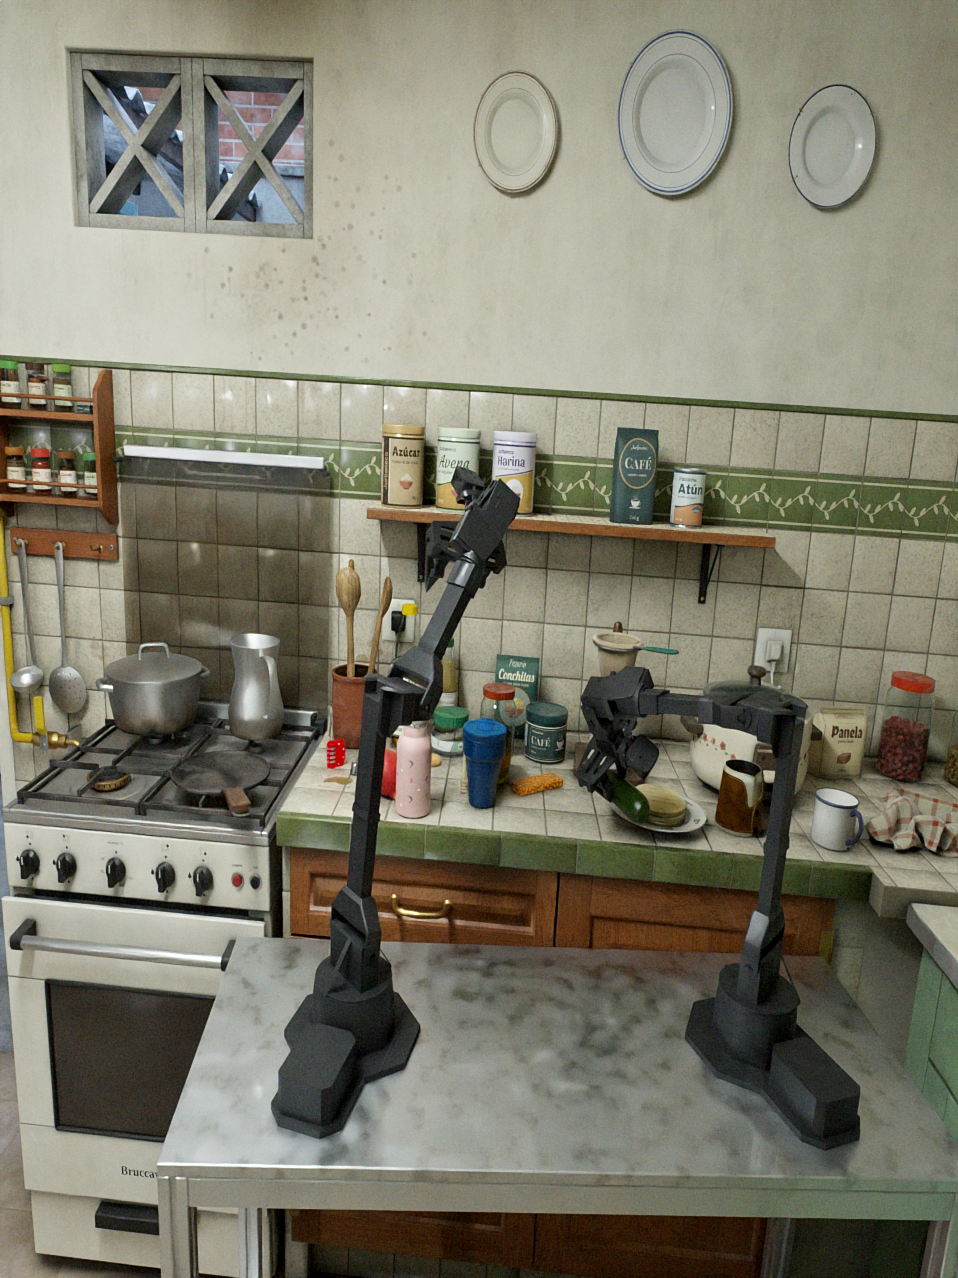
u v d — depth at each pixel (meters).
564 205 1.898
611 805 1.732
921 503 1.964
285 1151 1.096
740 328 1.924
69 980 1.674
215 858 1.629
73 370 2.040
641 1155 1.125
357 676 1.990
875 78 1.804
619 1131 1.161
